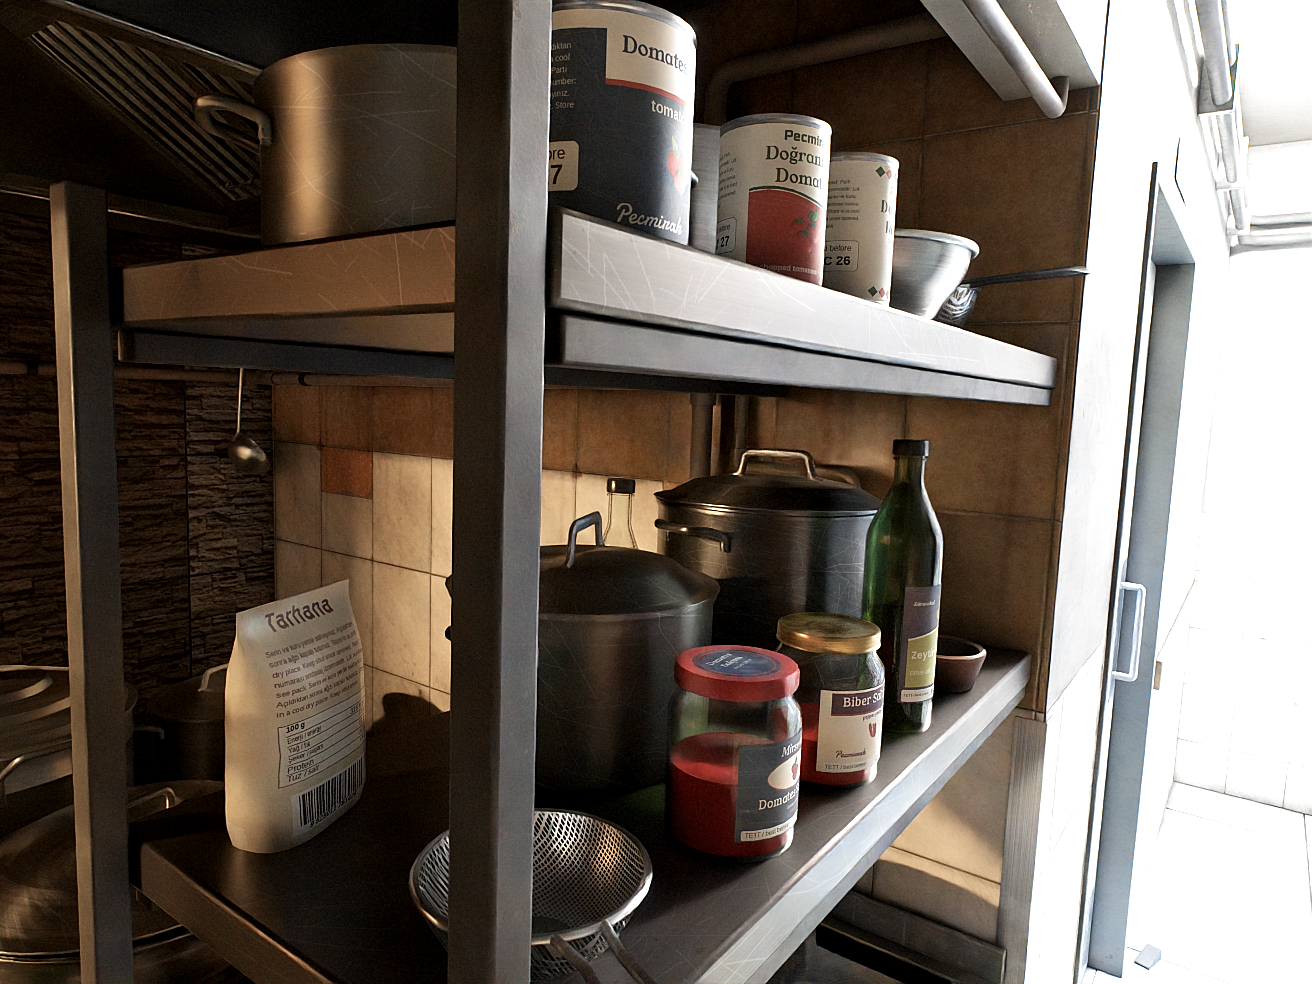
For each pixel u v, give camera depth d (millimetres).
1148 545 2401
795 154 544
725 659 630
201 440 2088
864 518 950
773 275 473
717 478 1028
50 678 1414
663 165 431
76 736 579
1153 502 2386
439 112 488
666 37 424
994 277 940
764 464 1346
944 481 1211
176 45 912
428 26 1173
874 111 1235
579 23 411
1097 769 1619
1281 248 3552
